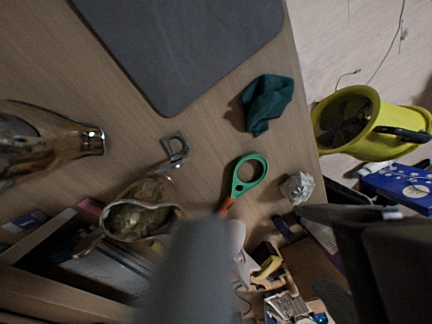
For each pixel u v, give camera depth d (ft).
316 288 0.446
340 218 0.300
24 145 0.337
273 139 0.642
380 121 1.862
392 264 0.182
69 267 0.752
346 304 0.376
